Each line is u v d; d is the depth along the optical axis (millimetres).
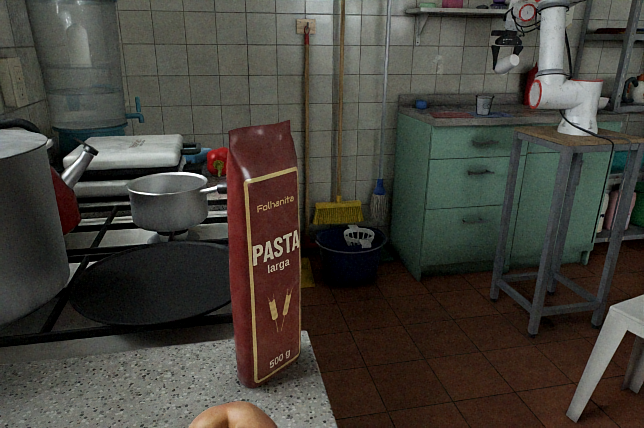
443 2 2446
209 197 1101
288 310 502
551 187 2526
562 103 1889
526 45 2729
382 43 2556
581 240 2690
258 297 464
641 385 1746
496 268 2309
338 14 2459
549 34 1873
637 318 1422
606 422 1632
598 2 2731
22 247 570
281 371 523
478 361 1937
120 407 472
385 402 1713
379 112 2683
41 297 604
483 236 2542
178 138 1207
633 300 1521
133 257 748
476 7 2483
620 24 2806
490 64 2723
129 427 447
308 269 2674
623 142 1840
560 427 1609
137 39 2306
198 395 488
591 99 1874
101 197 1094
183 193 843
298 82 2534
